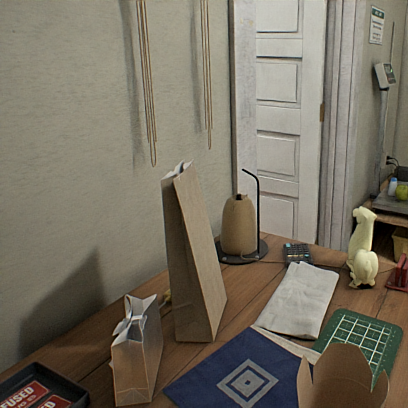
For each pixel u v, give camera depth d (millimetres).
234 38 992
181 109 881
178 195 576
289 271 848
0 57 541
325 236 2214
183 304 639
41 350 620
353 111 1992
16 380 549
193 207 632
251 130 1128
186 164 656
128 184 776
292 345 645
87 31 651
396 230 2394
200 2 850
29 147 594
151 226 850
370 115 2382
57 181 642
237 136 1067
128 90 743
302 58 1971
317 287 795
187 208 602
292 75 2025
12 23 548
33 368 569
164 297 753
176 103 864
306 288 793
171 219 598
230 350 629
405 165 3168
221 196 1073
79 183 678
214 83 974
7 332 604
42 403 521
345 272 875
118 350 508
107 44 688
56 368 586
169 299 741
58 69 616
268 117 2145
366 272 788
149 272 865
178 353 623
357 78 1971
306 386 452
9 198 578
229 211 896
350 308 750
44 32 589
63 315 688
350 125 2001
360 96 2132
